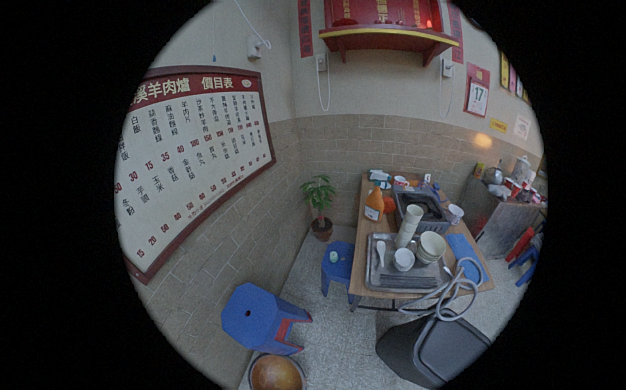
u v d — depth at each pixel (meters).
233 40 0.325
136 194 0.143
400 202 0.663
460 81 0.554
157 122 0.178
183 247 0.302
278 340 0.381
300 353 0.574
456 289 0.303
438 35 0.314
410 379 0.252
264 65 0.570
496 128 0.584
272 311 0.408
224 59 0.335
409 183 0.931
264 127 0.693
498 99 0.461
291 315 0.502
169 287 0.210
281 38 0.611
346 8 0.480
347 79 0.808
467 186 0.906
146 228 0.171
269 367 0.440
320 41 0.675
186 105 0.259
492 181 0.644
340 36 0.502
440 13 0.268
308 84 0.885
